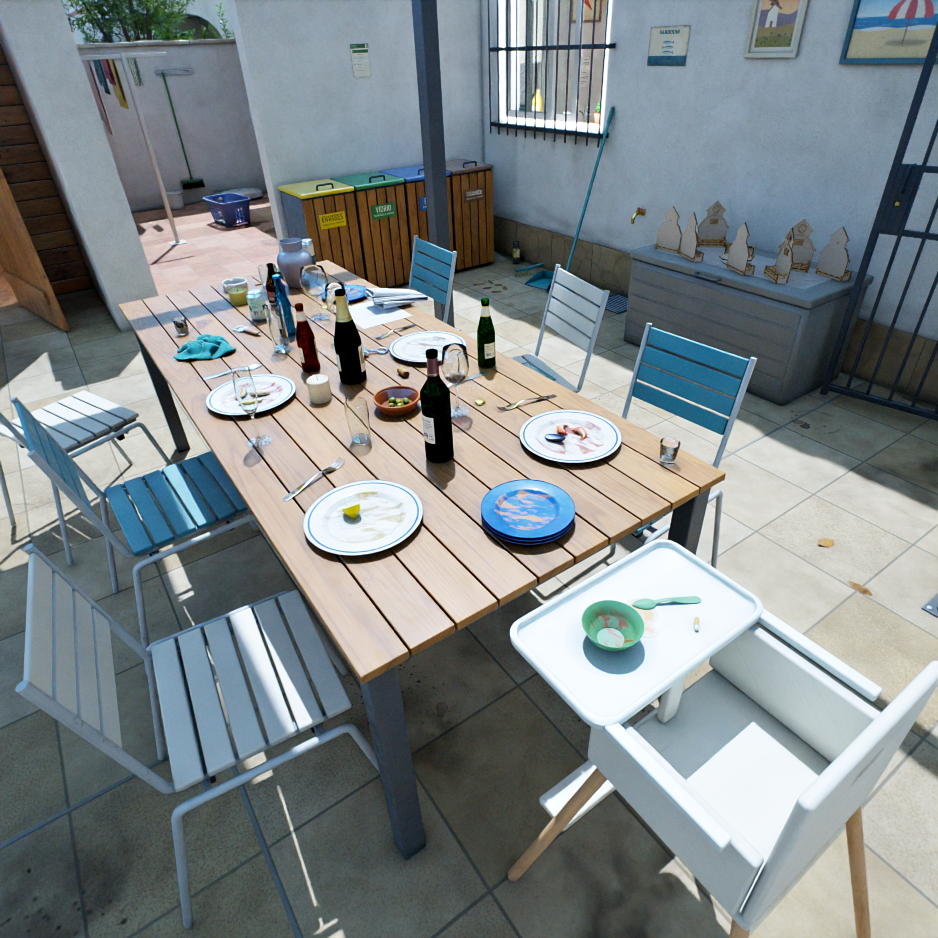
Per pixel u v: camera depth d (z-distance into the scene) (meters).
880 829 1.528
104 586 2.332
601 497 1.453
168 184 7.999
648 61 3.871
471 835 1.552
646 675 1.057
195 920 1.422
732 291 3.254
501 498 1.418
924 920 1.370
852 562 2.290
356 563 1.298
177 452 3.100
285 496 1.498
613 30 4.002
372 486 1.498
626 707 0.995
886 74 2.895
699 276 3.329
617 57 4.047
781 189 3.475
